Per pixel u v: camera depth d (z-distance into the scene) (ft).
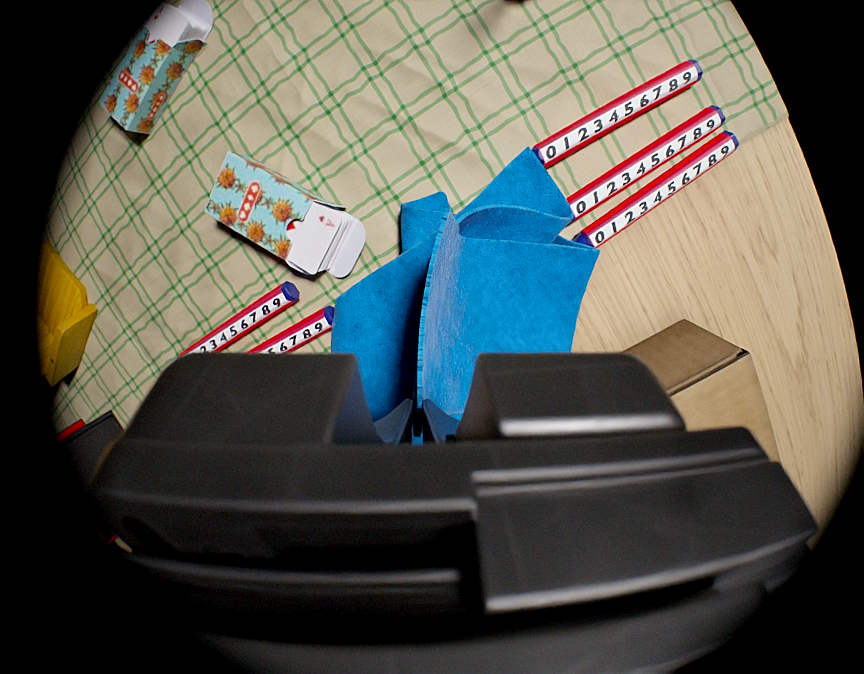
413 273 0.709
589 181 0.721
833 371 0.794
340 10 0.663
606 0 0.638
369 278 0.719
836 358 0.786
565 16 0.650
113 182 0.758
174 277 0.806
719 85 0.661
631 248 0.751
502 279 0.706
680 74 0.624
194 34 0.646
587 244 0.708
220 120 0.720
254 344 0.834
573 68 0.673
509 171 0.676
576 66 0.672
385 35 0.672
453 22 0.662
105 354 0.866
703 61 0.652
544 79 0.681
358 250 0.749
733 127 0.679
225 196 0.682
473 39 0.669
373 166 0.732
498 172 0.726
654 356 0.714
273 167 0.739
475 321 0.664
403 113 0.707
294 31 0.674
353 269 0.784
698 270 0.755
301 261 0.713
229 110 0.715
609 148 0.705
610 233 0.699
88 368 0.880
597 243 0.705
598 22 0.649
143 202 0.767
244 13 0.665
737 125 0.677
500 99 0.693
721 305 0.770
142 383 0.878
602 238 0.702
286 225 0.686
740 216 0.724
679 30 0.641
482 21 0.660
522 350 0.715
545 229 0.668
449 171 0.728
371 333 0.749
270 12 0.665
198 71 0.696
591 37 0.657
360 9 0.661
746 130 0.678
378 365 0.773
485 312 0.686
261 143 0.729
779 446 0.847
